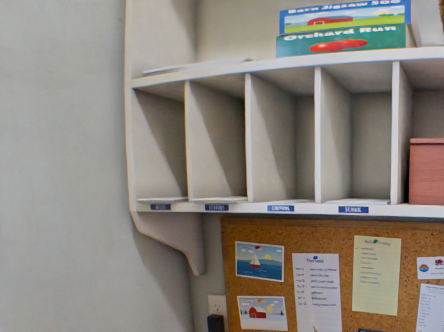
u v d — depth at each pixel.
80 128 0.701
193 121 0.756
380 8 0.636
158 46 0.813
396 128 0.664
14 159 0.570
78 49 0.668
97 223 0.765
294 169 0.931
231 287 1.038
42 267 0.640
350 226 0.936
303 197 0.954
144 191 0.822
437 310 0.926
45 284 0.647
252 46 0.911
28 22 0.554
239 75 0.713
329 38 0.663
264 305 1.025
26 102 0.578
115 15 0.742
